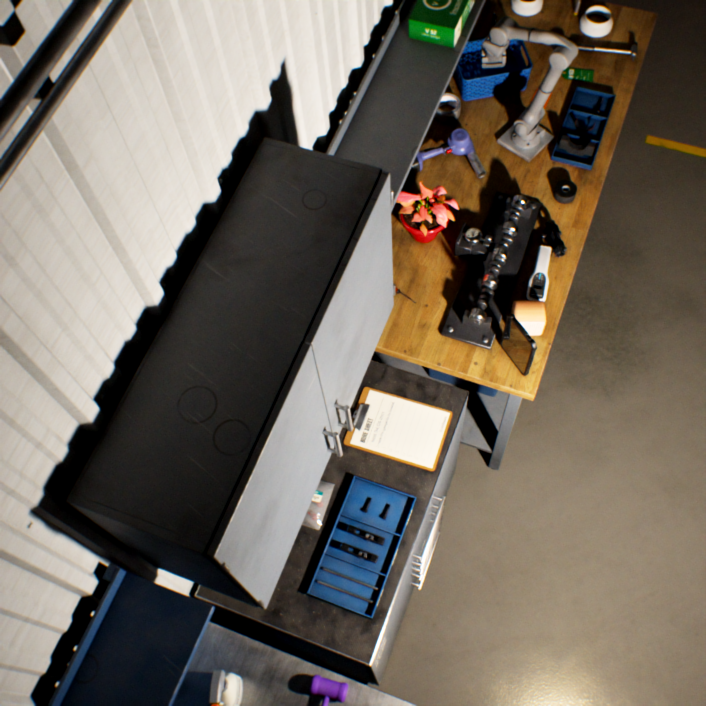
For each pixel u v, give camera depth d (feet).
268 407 5.125
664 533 10.863
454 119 10.306
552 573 10.719
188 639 5.680
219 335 5.368
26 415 4.356
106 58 4.086
